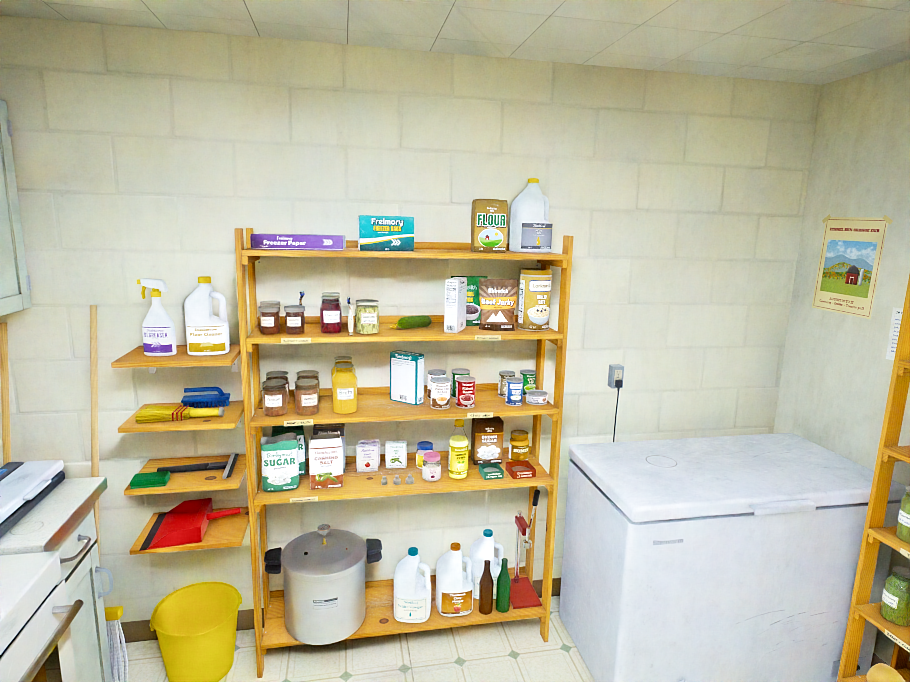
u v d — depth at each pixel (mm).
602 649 2124
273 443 2188
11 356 2092
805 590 2097
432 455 2262
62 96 1965
